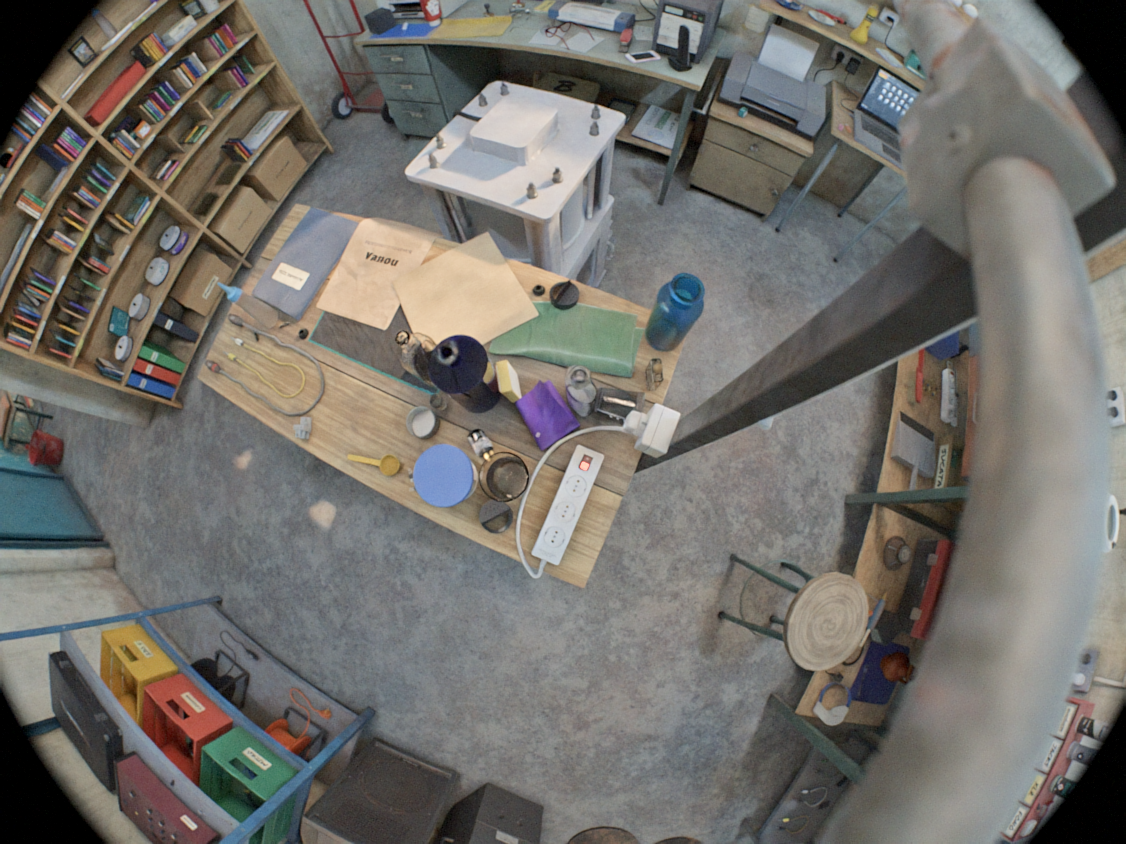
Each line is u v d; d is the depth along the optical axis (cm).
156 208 120.8
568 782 128.9
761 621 142.1
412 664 140.4
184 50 85.1
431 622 144.1
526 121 81.8
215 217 151.0
